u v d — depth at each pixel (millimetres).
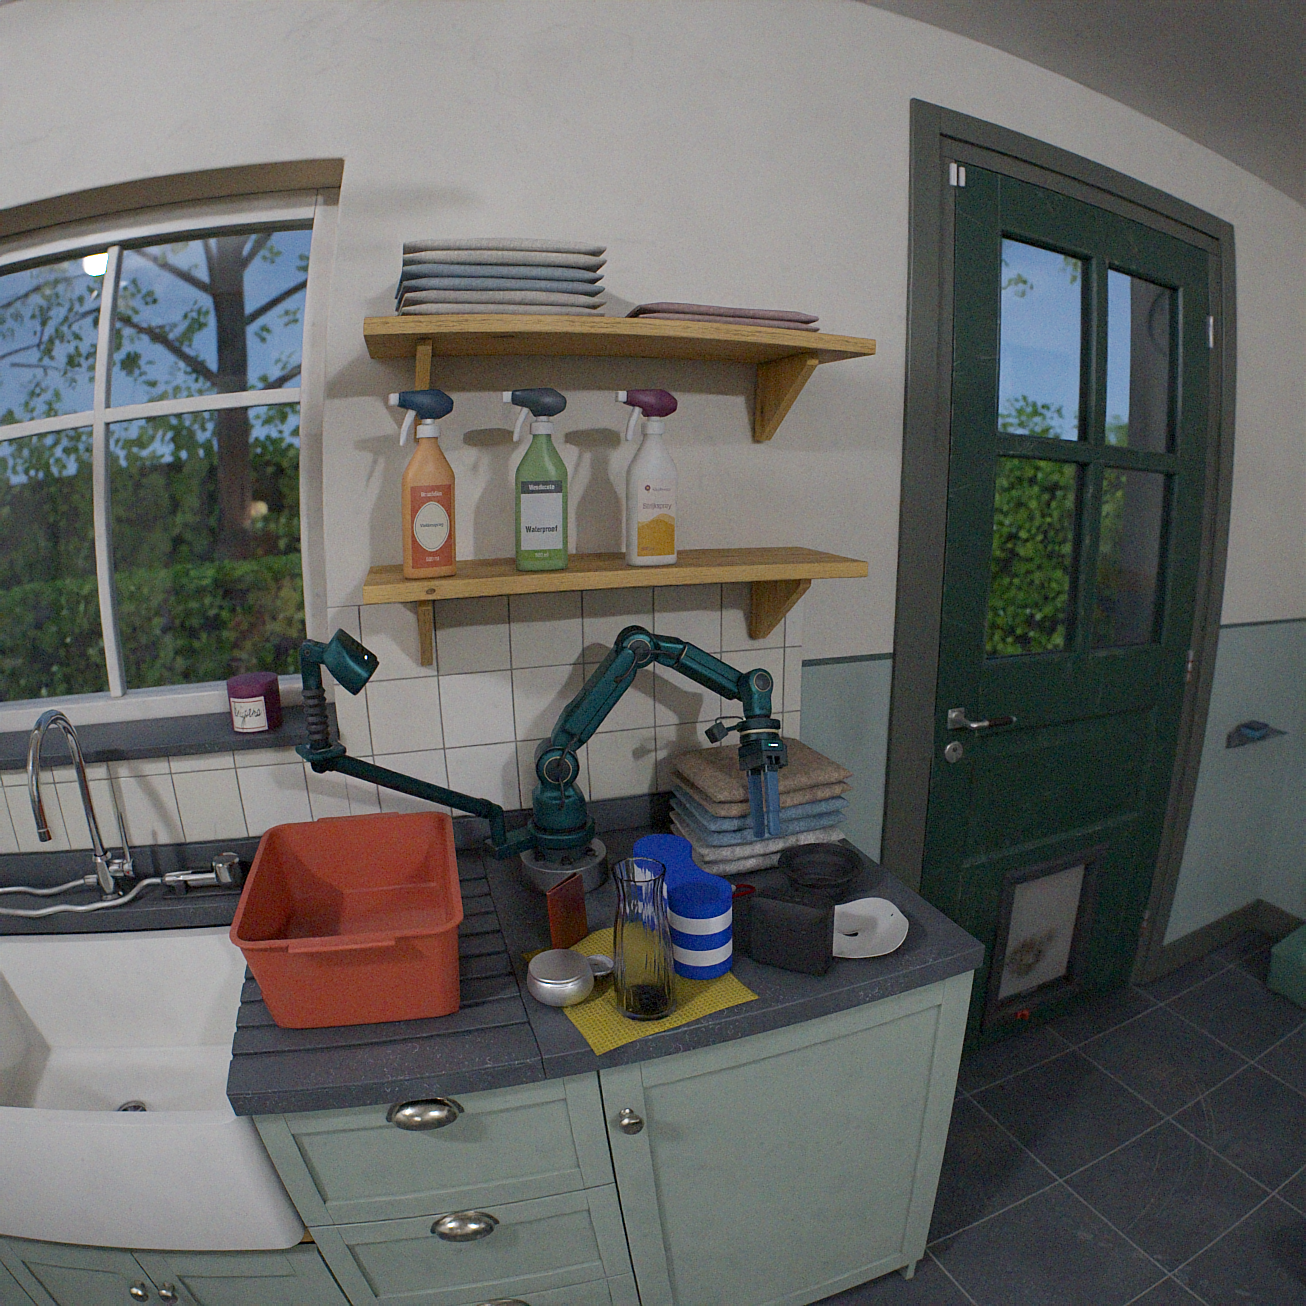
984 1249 1507
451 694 1359
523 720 1430
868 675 1752
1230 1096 1935
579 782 1504
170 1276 689
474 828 1415
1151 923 2482
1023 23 1397
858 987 1094
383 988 889
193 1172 685
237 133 940
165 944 1035
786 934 1108
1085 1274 1402
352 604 1251
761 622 1549
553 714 1454
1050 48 1498
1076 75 1618
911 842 1911
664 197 1329
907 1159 1283
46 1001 915
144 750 1087
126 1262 650
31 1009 897
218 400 1197
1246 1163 1667
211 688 1304
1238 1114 1856
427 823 1206
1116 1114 1926
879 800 1840
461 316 1006
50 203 806
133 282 7795
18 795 974
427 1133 866
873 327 1578
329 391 1153
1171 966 2589
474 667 1368
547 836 1278
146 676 2830
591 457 1391
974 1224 1586
